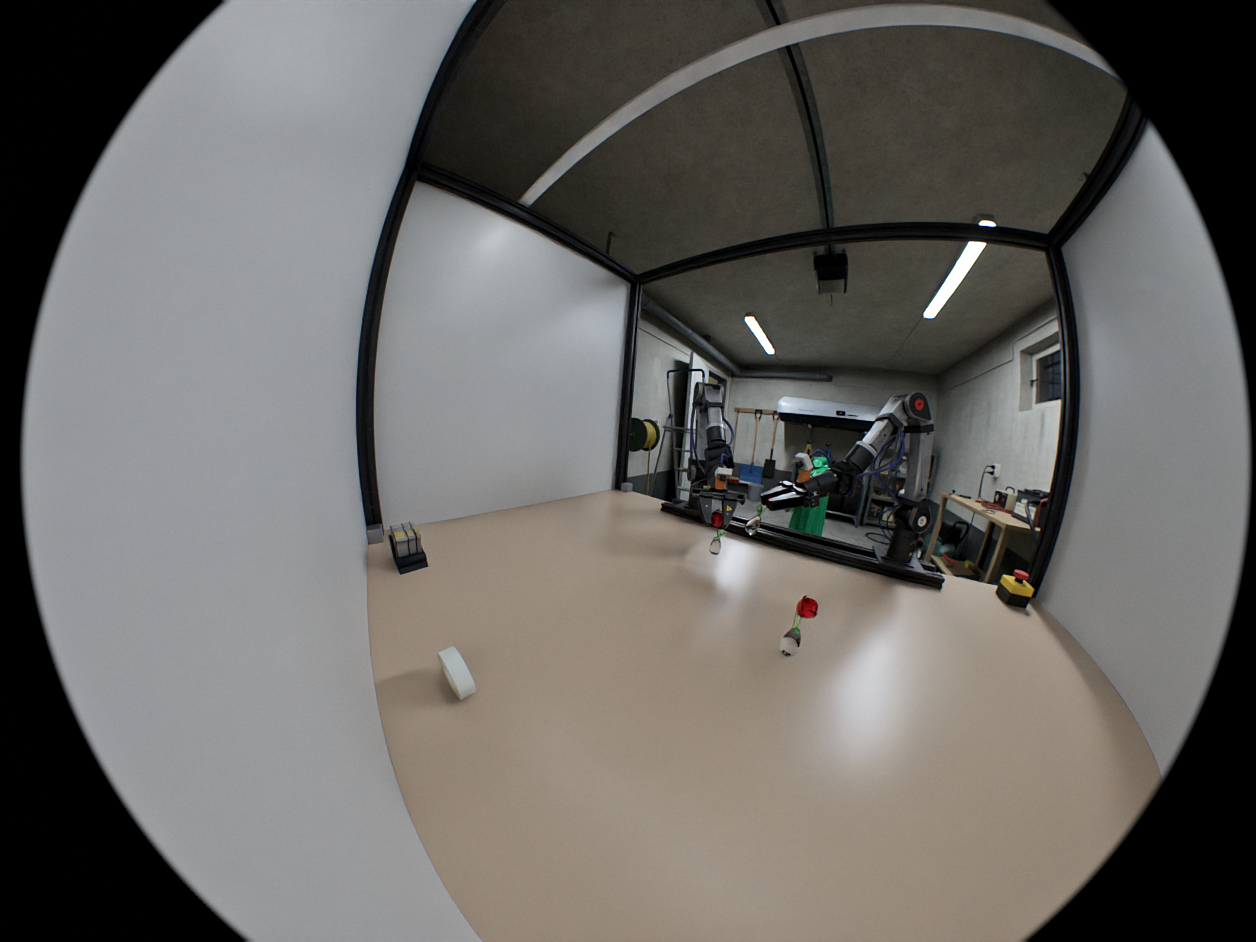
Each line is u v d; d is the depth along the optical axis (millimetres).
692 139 683
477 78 353
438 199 456
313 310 128
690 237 1368
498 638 313
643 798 140
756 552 656
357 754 73
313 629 97
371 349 432
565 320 872
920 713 163
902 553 487
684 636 360
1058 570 195
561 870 73
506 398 765
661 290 2137
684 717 227
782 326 2507
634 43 302
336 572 183
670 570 555
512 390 775
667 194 1028
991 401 1330
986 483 1356
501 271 658
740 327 2759
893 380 2935
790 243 644
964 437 1811
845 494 529
